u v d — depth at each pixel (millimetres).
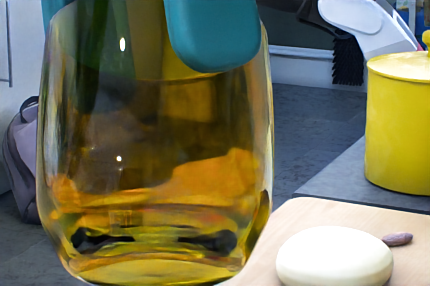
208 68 387
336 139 4769
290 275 944
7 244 3669
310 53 5558
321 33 5530
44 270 3477
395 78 1213
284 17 5581
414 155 1222
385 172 1245
